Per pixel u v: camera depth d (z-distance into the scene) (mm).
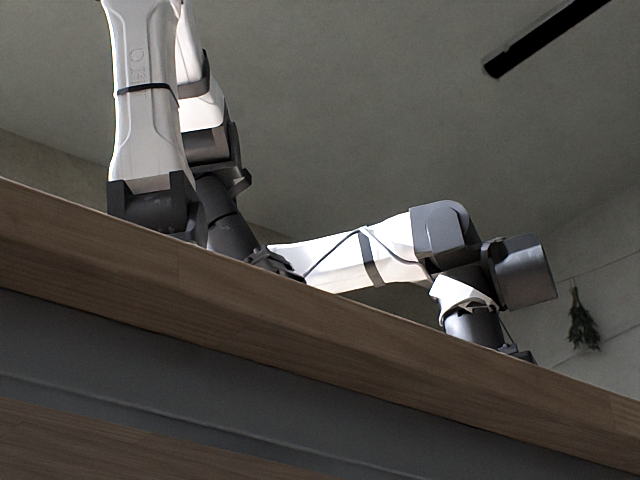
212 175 1376
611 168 5216
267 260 1295
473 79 4646
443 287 1379
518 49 4428
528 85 4703
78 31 4254
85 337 856
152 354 888
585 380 5234
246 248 1335
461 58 4539
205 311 881
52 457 1073
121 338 876
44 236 797
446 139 4949
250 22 4286
